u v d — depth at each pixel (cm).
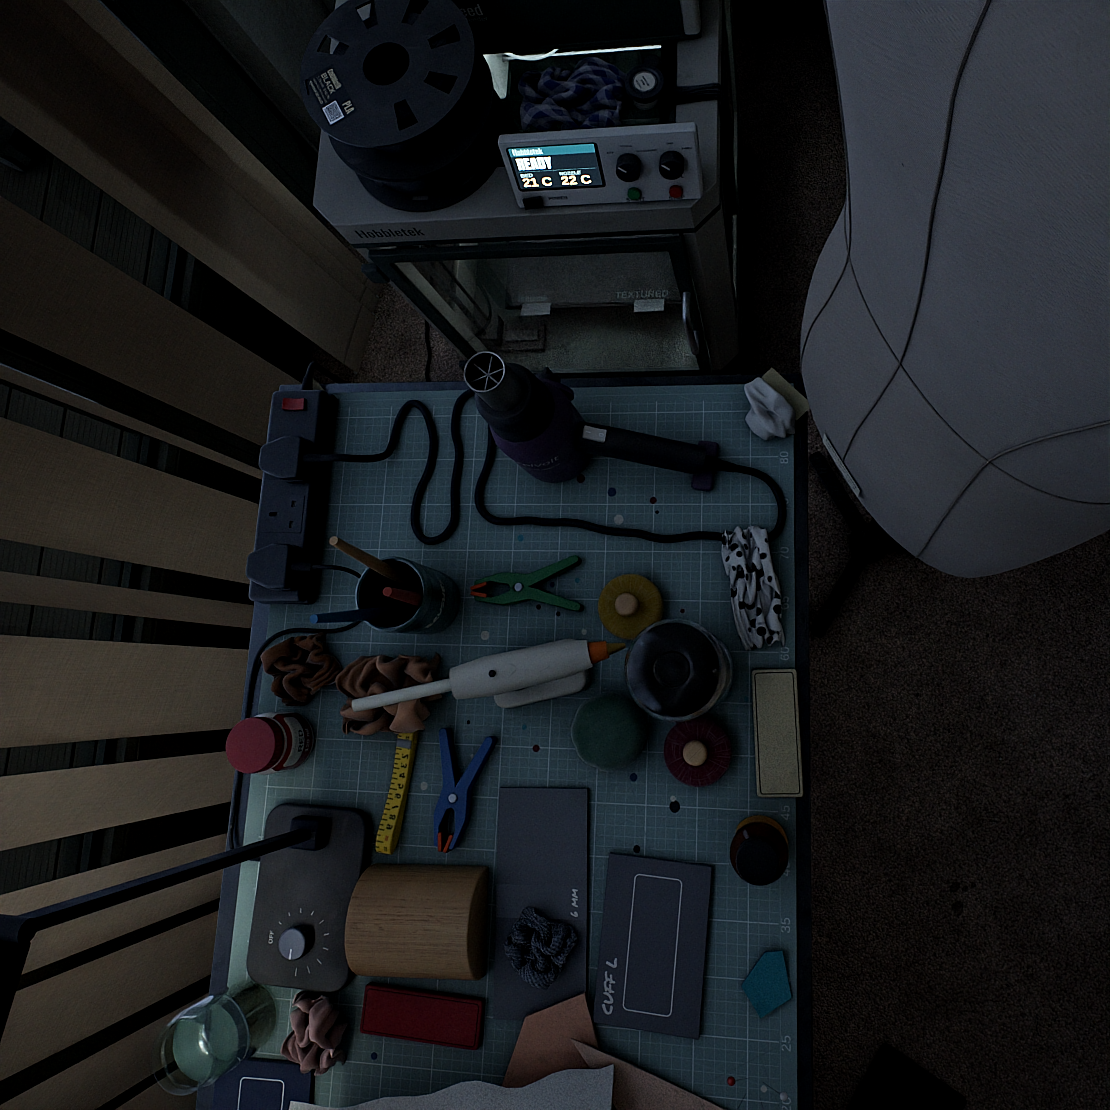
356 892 84.5
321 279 162.9
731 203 141.6
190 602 130.8
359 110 95.6
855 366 64.2
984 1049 143.9
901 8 29.5
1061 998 143.8
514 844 87.2
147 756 140.7
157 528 121.9
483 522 95.1
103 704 112.5
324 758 92.4
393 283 124.5
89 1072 109.0
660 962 83.0
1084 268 28.3
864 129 41.0
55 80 104.4
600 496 93.8
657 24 103.9
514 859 87.0
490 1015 84.9
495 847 88.0
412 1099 78.6
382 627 84.1
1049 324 33.7
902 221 42.5
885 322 55.8
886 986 147.7
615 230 107.9
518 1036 84.2
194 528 129.1
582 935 84.6
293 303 156.5
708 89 104.5
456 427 97.1
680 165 96.1
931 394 55.0
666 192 101.4
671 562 91.3
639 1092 80.8
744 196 177.9
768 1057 80.8
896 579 160.9
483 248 112.1
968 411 51.3
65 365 124.7
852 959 149.3
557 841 86.7
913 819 152.3
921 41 29.4
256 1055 87.3
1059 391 38.2
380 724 88.2
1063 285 30.5
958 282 39.7
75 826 111.9
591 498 93.9
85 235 202.2
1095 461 43.5
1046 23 24.0
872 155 41.9
